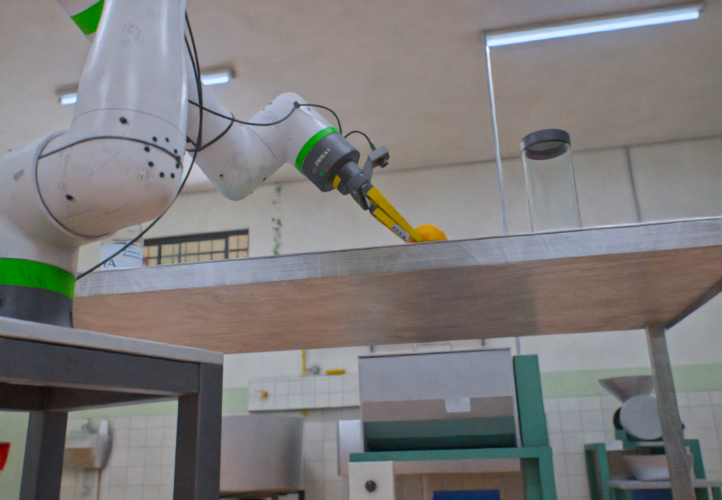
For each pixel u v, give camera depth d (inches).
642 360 195.77
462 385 111.51
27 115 187.37
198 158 45.57
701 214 205.24
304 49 161.19
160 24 30.52
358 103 186.11
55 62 163.47
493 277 44.33
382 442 114.53
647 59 169.33
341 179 46.48
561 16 151.84
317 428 207.81
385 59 166.13
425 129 201.81
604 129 205.02
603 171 215.39
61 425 38.15
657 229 37.95
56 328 25.67
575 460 190.82
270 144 46.84
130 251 56.20
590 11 150.42
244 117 191.83
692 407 189.12
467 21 152.62
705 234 37.35
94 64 29.13
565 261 41.17
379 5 146.43
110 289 43.61
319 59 165.35
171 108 29.37
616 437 181.99
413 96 183.36
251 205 236.52
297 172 228.96
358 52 162.98
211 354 32.09
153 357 29.67
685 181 209.28
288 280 41.44
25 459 37.36
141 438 217.91
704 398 189.23
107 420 222.09
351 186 45.14
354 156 47.52
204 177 230.78
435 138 207.63
